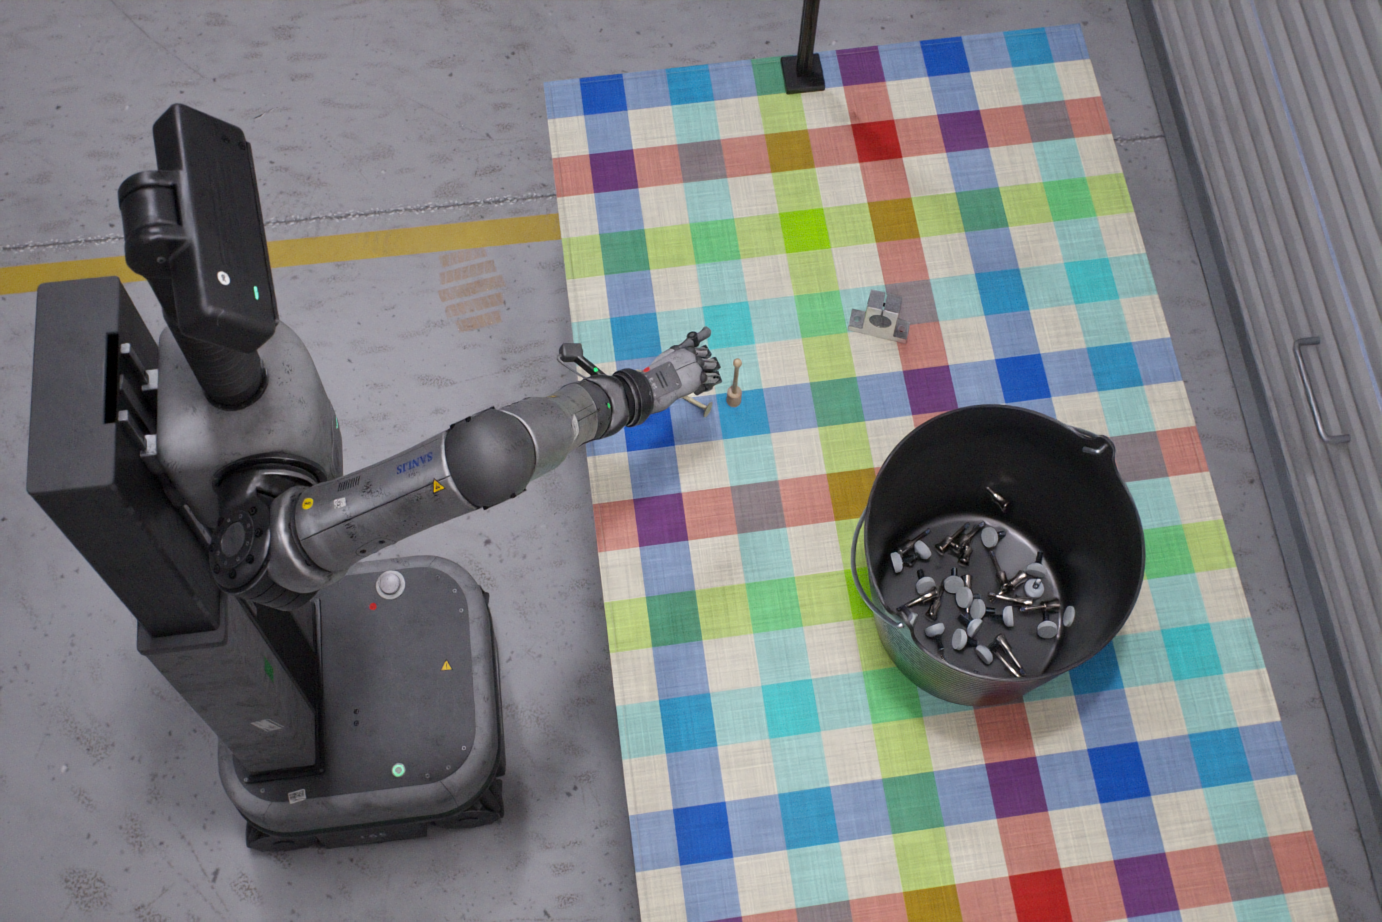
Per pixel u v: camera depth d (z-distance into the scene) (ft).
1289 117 10.799
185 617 6.177
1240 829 6.328
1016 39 7.899
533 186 10.468
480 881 8.648
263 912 8.562
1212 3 9.943
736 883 6.209
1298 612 9.298
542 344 9.993
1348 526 8.852
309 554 5.140
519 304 10.106
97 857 8.664
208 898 8.586
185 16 10.982
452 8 11.050
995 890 6.215
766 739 6.443
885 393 7.088
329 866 8.666
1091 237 7.438
